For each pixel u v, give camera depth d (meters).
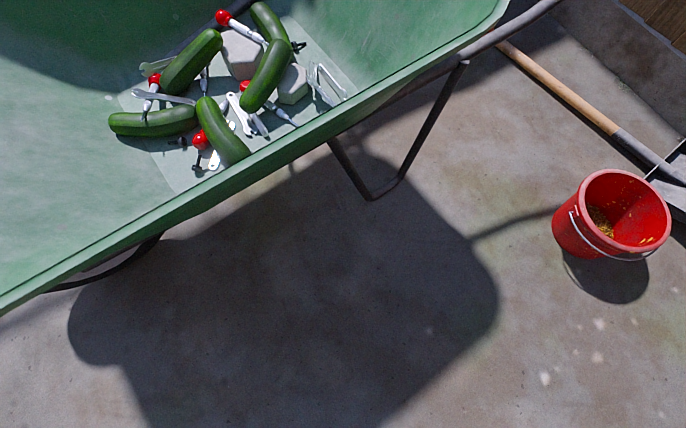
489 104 1.111
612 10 1.093
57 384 0.781
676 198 0.961
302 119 0.669
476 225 0.952
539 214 0.969
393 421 0.769
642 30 1.048
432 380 0.803
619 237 0.914
